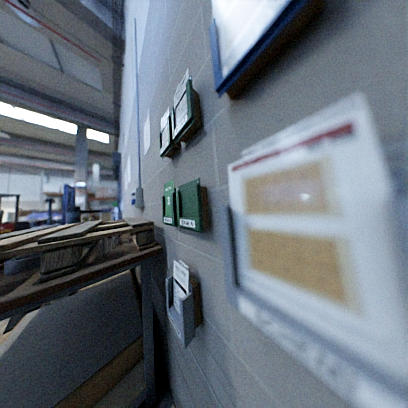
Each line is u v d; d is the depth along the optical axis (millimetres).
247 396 211
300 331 98
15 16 2502
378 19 104
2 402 375
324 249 99
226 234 161
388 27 101
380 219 79
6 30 2727
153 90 713
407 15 94
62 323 636
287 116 160
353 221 88
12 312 279
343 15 120
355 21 114
